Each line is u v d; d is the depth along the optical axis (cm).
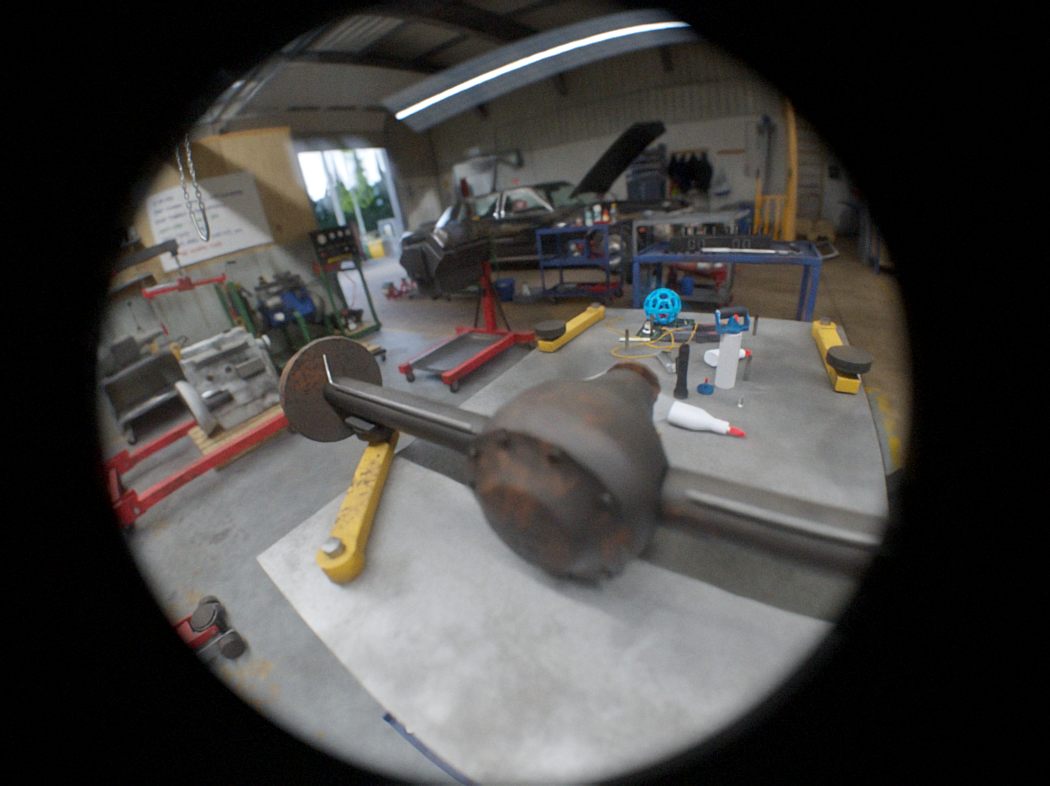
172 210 293.3
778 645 36.0
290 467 203.2
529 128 939.9
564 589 49.1
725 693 33.2
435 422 62.6
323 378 85.3
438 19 501.8
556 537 38.8
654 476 40.0
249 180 347.2
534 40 704.7
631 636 41.7
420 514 66.4
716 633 39.6
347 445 215.5
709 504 37.5
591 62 767.5
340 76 618.7
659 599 45.3
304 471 197.7
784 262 142.6
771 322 118.9
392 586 53.5
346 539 57.4
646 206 446.1
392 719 84.9
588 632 43.2
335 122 852.3
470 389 256.4
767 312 299.8
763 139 637.7
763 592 42.6
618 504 35.9
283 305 360.4
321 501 172.9
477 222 244.1
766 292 348.2
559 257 426.0
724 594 43.8
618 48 717.1
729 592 43.9
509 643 43.5
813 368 88.3
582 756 30.8
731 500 36.7
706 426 72.6
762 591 42.8
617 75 753.1
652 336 122.7
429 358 288.4
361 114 887.1
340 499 73.3
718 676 35.1
